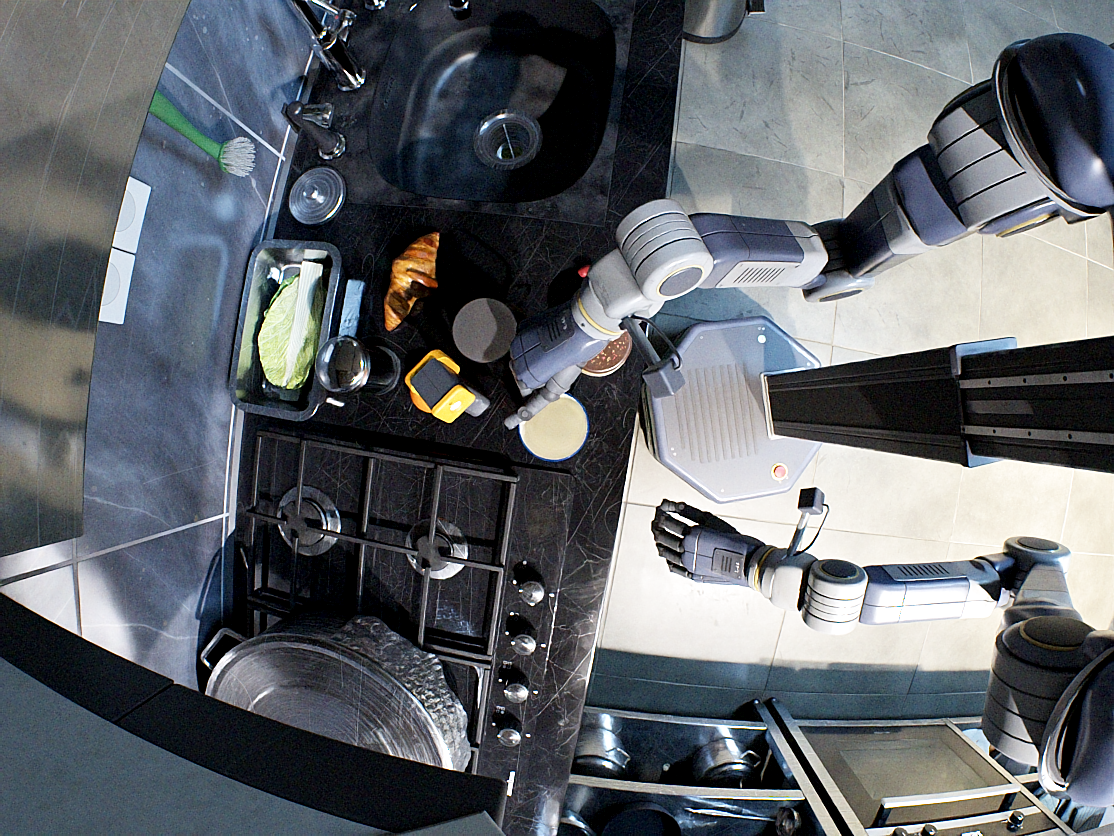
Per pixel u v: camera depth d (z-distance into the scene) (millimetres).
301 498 740
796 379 1134
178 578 663
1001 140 258
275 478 778
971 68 1525
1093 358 359
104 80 159
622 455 754
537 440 730
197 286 638
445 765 614
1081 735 220
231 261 701
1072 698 233
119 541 543
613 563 1636
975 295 1548
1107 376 341
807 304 1588
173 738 103
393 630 770
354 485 770
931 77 1538
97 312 191
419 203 767
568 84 949
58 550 444
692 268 404
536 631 757
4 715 83
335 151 764
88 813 70
